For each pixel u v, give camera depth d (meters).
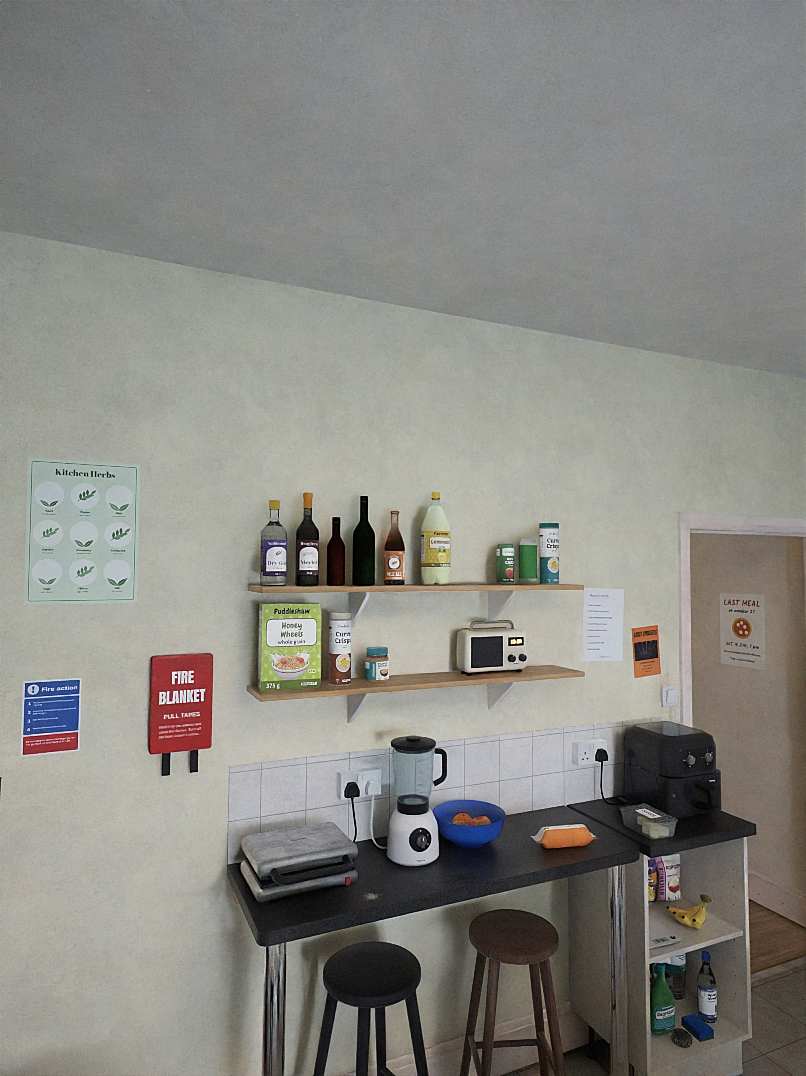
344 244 2.016
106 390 2.055
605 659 2.819
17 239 1.971
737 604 4.000
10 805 1.914
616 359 2.902
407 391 2.480
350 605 2.334
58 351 2.004
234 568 2.195
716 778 2.579
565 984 2.677
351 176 1.668
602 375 2.867
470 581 2.563
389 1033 2.363
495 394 2.639
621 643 2.857
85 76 1.341
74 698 1.988
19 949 1.912
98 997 1.990
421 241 1.995
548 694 2.694
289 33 1.228
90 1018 1.980
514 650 2.476
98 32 1.232
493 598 2.553
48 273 2.001
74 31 1.231
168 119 1.464
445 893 1.973
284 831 2.102
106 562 2.036
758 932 3.523
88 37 1.244
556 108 1.421
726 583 4.074
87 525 2.018
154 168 1.643
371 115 1.445
